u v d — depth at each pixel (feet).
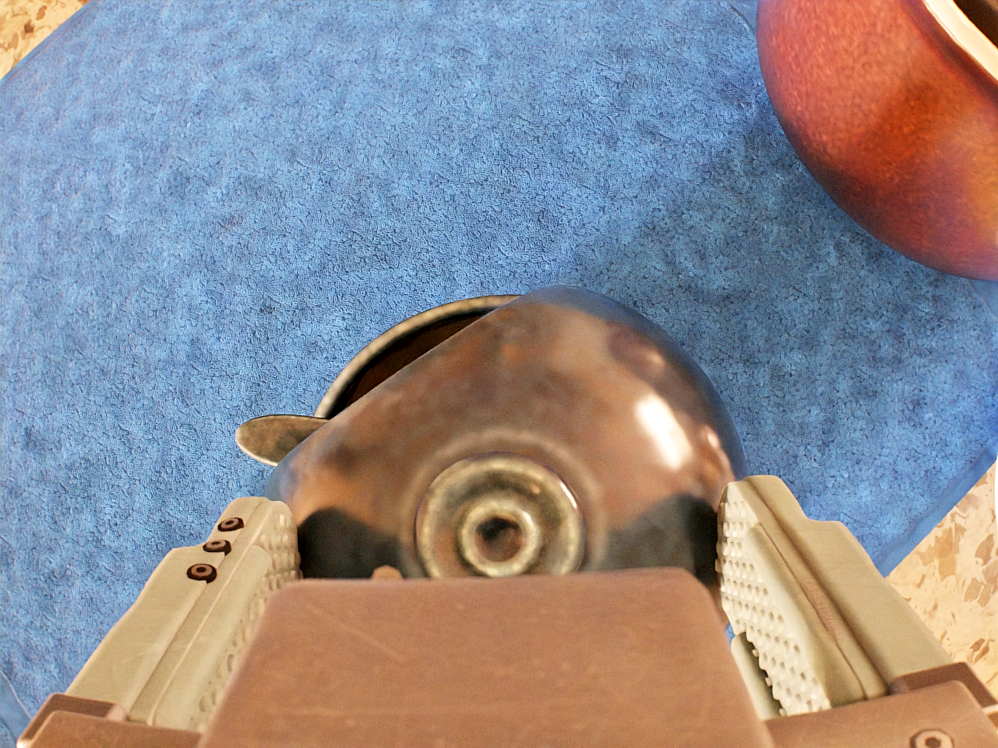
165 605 0.337
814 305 0.874
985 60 0.501
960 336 0.860
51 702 0.250
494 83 0.935
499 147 0.920
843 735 0.194
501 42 0.944
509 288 0.891
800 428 0.852
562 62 0.936
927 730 0.188
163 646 0.303
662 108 0.921
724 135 0.912
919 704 0.200
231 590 0.360
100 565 0.857
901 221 0.749
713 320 0.876
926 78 0.592
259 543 0.421
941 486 0.832
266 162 0.930
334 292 0.899
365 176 0.921
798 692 0.330
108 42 0.979
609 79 0.930
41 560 0.860
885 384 0.855
